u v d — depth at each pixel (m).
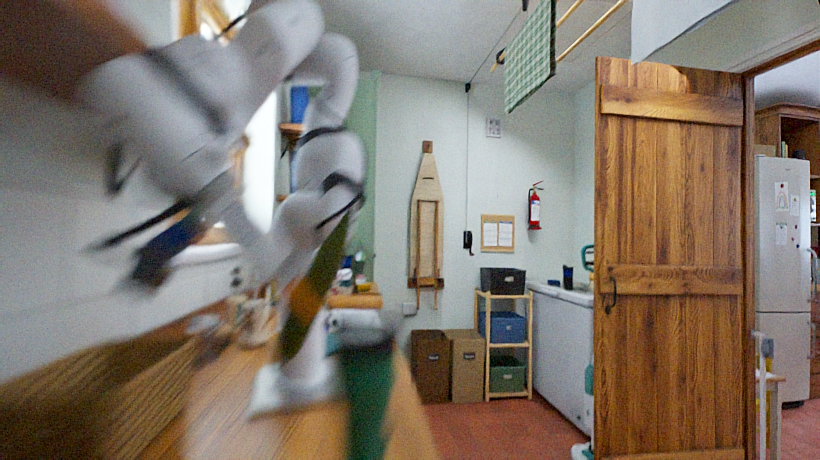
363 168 0.654
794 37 1.626
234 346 0.864
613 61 1.721
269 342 0.904
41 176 0.487
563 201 3.262
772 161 2.788
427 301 3.050
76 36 0.333
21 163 0.459
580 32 2.348
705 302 1.802
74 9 0.293
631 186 1.730
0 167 0.432
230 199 0.314
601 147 1.701
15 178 0.445
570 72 2.907
